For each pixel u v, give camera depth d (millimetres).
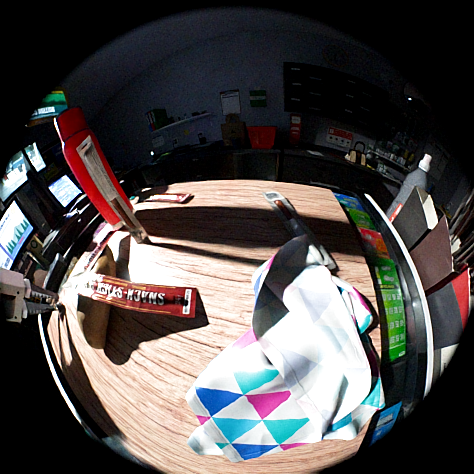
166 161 1307
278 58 413
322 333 80
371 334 80
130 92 693
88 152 72
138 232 194
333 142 1018
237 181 327
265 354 81
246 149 1089
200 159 1259
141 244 209
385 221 198
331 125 877
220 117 1133
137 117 1074
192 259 177
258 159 1505
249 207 242
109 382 58
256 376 67
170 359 95
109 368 72
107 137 1267
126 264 182
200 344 107
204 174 1411
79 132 75
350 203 296
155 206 297
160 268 171
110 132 1196
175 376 83
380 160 872
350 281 128
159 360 93
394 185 976
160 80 657
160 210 278
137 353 94
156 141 1443
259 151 1069
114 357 84
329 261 144
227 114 1073
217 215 235
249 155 1487
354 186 1035
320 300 106
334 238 175
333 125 866
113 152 1562
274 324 105
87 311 83
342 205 292
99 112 786
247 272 157
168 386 74
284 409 52
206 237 202
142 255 191
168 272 166
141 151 1586
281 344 85
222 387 69
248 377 69
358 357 56
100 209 198
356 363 53
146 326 118
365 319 79
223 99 920
